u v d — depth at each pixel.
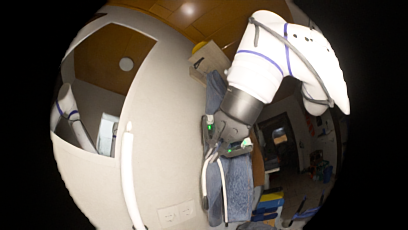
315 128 1.019
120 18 0.183
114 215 0.062
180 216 0.186
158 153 0.254
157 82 0.342
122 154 0.089
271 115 2.499
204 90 0.624
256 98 0.124
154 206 0.164
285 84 1.661
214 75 0.491
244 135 0.161
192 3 0.430
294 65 0.065
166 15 0.532
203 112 0.515
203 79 0.639
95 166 0.099
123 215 0.083
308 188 0.478
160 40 0.427
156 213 0.154
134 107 0.242
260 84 0.108
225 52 1.107
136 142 0.215
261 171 0.472
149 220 0.125
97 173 0.096
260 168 0.484
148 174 0.204
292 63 0.066
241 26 0.696
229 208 0.202
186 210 0.220
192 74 0.546
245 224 0.313
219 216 0.221
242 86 0.127
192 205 0.237
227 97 0.153
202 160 0.379
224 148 0.185
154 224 0.124
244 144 0.167
